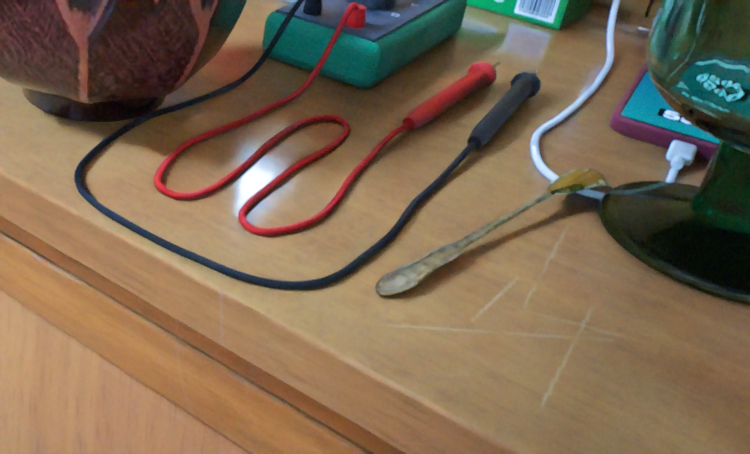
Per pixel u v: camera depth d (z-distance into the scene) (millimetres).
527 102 468
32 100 421
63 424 446
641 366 279
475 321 295
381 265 321
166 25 361
